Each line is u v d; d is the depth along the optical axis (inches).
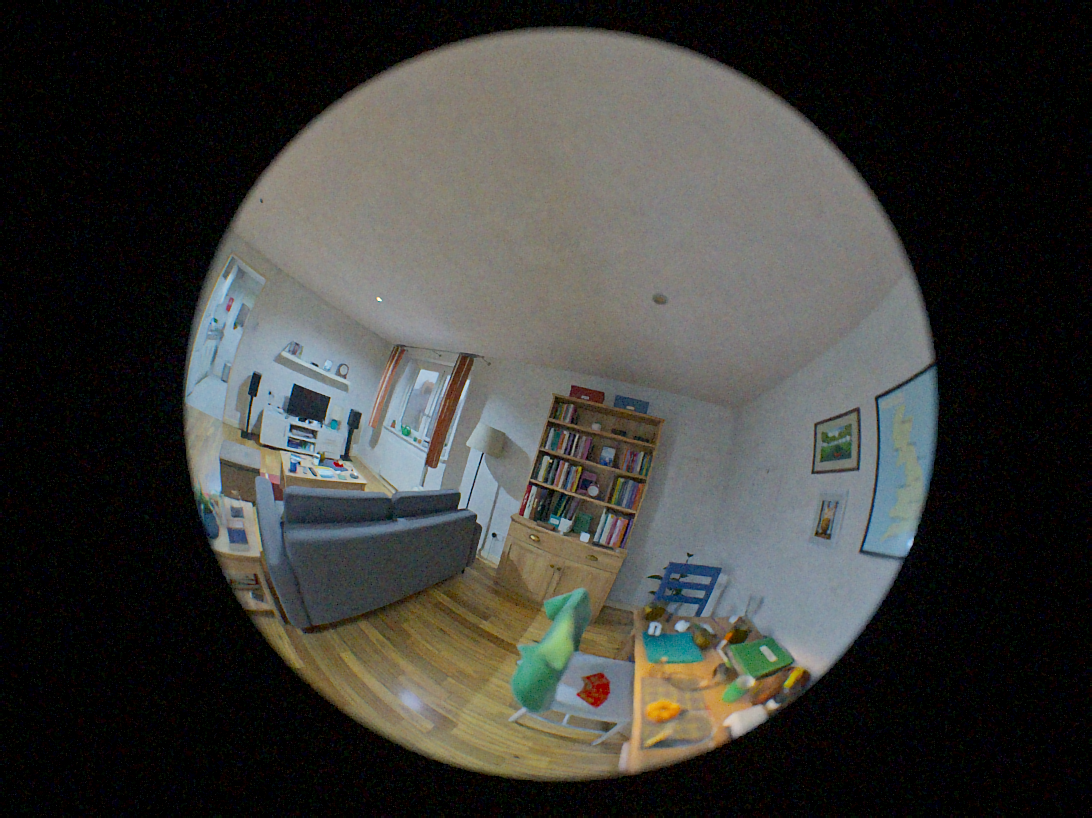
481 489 91.29
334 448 89.85
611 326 54.45
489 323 71.80
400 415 125.27
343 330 95.16
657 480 76.02
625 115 8.83
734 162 9.01
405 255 40.79
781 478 35.97
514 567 64.79
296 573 10.04
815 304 18.65
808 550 17.57
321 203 15.52
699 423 77.20
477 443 81.41
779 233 13.84
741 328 35.54
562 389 94.38
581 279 40.99
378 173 15.32
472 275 47.16
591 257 34.41
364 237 32.22
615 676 18.90
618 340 59.95
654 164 14.48
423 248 38.23
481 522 87.25
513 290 50.46
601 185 20.01
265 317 37.36
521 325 67.78
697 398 78.84
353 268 45.88
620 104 7.44
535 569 63.17
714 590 42.53
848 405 17.25
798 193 6.59
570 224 28.29
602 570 58.28
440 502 57.12
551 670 13.66
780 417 42.59
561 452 77.54
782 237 14.01
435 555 46.41
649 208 21.33
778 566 23.73
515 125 11.91
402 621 28.67
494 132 12.83
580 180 19.93
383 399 111.02
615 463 80.50
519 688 11.22
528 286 47.63
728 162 9.49
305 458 48.92
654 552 68.47
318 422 84.94
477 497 90.75
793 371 37.09
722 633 19.50
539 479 77.00
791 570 19.25
